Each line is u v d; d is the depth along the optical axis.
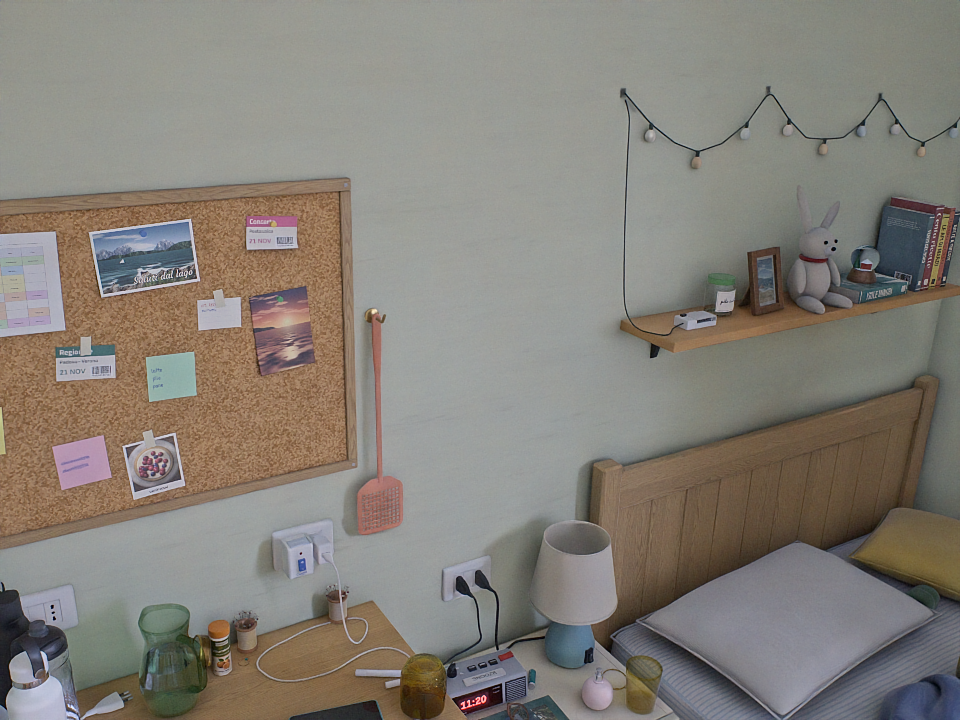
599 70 1.721
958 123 2.333
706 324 1.912
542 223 1.765
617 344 1.966
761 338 2.202
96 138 1.315
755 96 1.945
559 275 1.826
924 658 2.067
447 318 1.722
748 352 2.194
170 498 1.537
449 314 1.721
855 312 2.081
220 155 1.412
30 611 1.476
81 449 1.434
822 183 2.140
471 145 1.632
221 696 1.564
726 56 1.869
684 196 1.931
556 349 1.883
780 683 1.850
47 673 1.278
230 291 1.478
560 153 1.735
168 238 1.400
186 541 1.590
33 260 1.312
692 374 2.117
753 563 2.232
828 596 2.069
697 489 2.190
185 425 1.510
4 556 1.436
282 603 1.733
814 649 1.917
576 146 1.749
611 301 1.918
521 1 1.593
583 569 1.850
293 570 1.656
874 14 2.051
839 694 1.947
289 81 1.431
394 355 1.687
